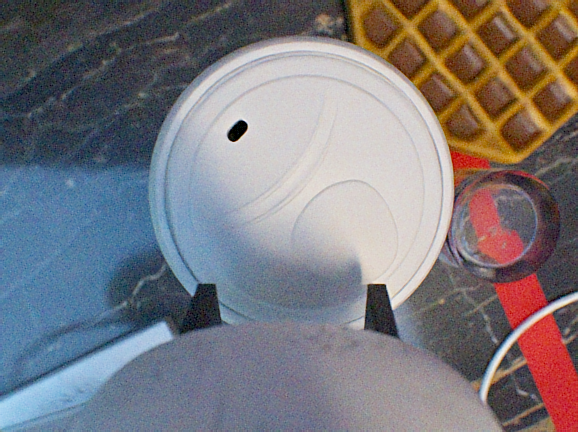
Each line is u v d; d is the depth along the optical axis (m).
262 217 0.110
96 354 0.276
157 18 0.266
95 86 0.270
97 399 0.063
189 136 0.109
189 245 0.112
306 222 0.110
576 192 0.289
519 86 0.265
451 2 0.257
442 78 0.263
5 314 0.284
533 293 0.296
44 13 0.263
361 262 0.112
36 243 0.279
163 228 0.118
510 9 0.260
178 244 0.120
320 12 0.270
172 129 0.115
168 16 0.267
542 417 0.307
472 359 0.300
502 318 0.298
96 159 0.275
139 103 0.272
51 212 0.277
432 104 0.266
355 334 0.064
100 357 0.275
